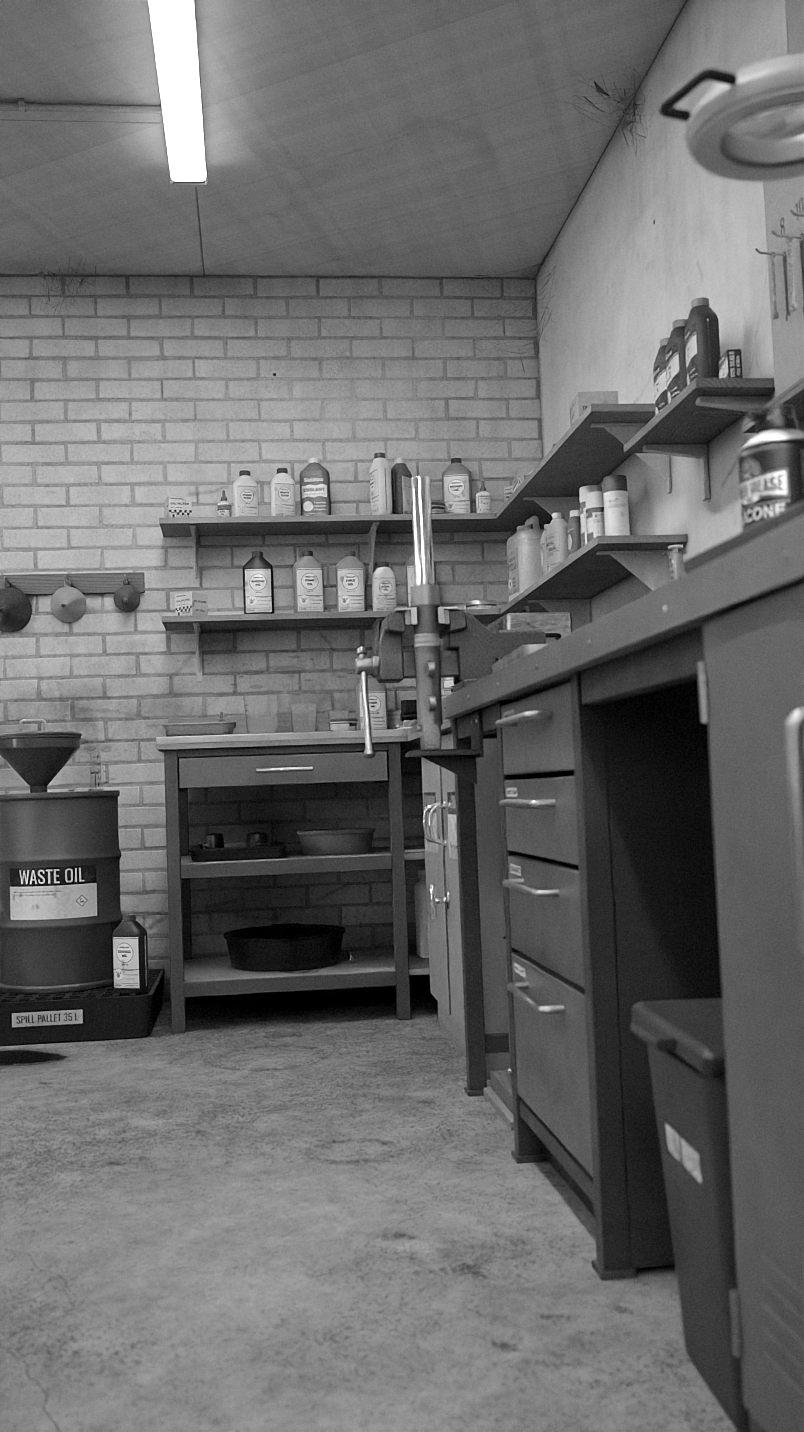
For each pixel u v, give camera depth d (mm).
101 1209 2213
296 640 4579
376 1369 1560
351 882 4547
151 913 4464
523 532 4299
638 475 3597
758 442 1553
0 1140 2693
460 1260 1910
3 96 3400
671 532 3336
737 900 1218
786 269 2503
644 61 3352
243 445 4601
